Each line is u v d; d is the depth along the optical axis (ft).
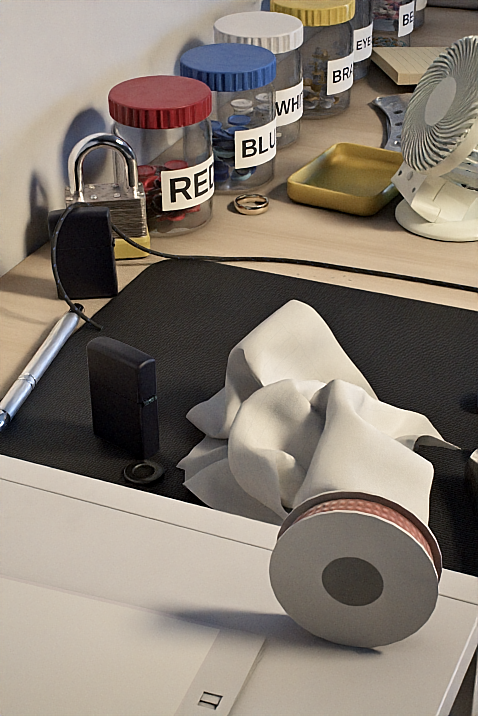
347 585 1.540
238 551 1.744
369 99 3.724
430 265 2.825
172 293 2.713
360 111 3.642
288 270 2.813
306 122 3.574
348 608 1.556
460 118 2.784
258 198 3.109
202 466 2.147
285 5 3.456
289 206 3.099
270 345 2.194
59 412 2.331
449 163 2.814
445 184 2.904
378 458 1.962
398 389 2.383
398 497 1.963
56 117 2.906
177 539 1.767
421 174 2.912
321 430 2.041
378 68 3.957
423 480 1.990
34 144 2.844
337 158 3.307
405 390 2.380
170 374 2.437
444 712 1.527
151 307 2.662
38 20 2.764
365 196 3.012
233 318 2.619
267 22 3.326
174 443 2.243
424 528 1.524
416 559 1.499
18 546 1.758
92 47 2.990
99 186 2.857
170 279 2.768
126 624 1.612
